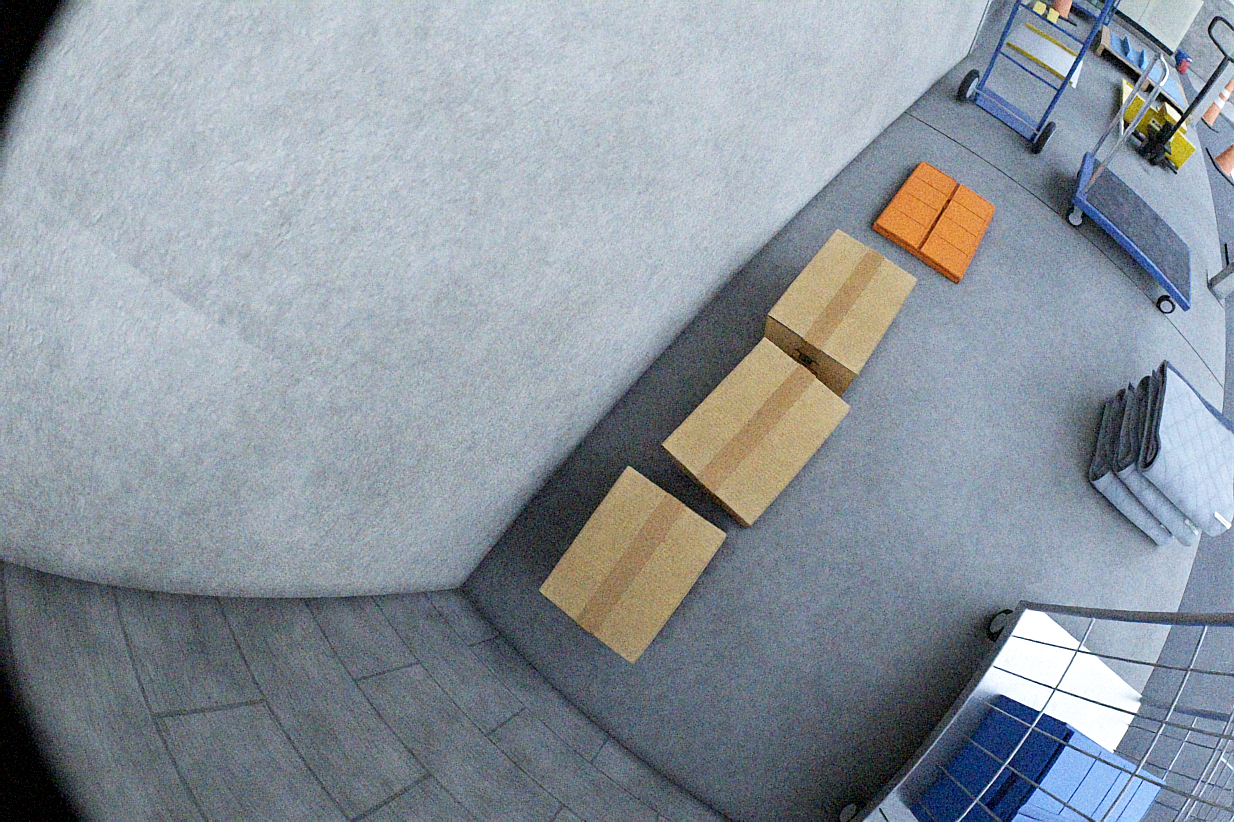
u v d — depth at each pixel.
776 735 0.937
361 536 0.608
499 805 0.476
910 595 1.042
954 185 1.433
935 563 1.065
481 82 0.355
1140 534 1.031
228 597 0.351
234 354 0.276
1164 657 0.868
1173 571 0.970
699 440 0.969
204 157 0.154
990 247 1.385
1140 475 0.896
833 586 1.061
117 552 0.152
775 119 0.896
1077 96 1.826
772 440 0.964
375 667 0.550
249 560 0.382
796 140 1.051
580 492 1.155
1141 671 0.870
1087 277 1.350
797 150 1.098
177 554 0.252
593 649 1.021
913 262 1.361
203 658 0.234
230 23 0.100
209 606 0.302
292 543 0.459
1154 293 1.334
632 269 0.868
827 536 1.103
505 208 0.511
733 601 1.058
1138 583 0.978
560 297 0.736
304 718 0.327
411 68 0.280
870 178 1.485
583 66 0.442
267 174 0.222
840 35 0.822
